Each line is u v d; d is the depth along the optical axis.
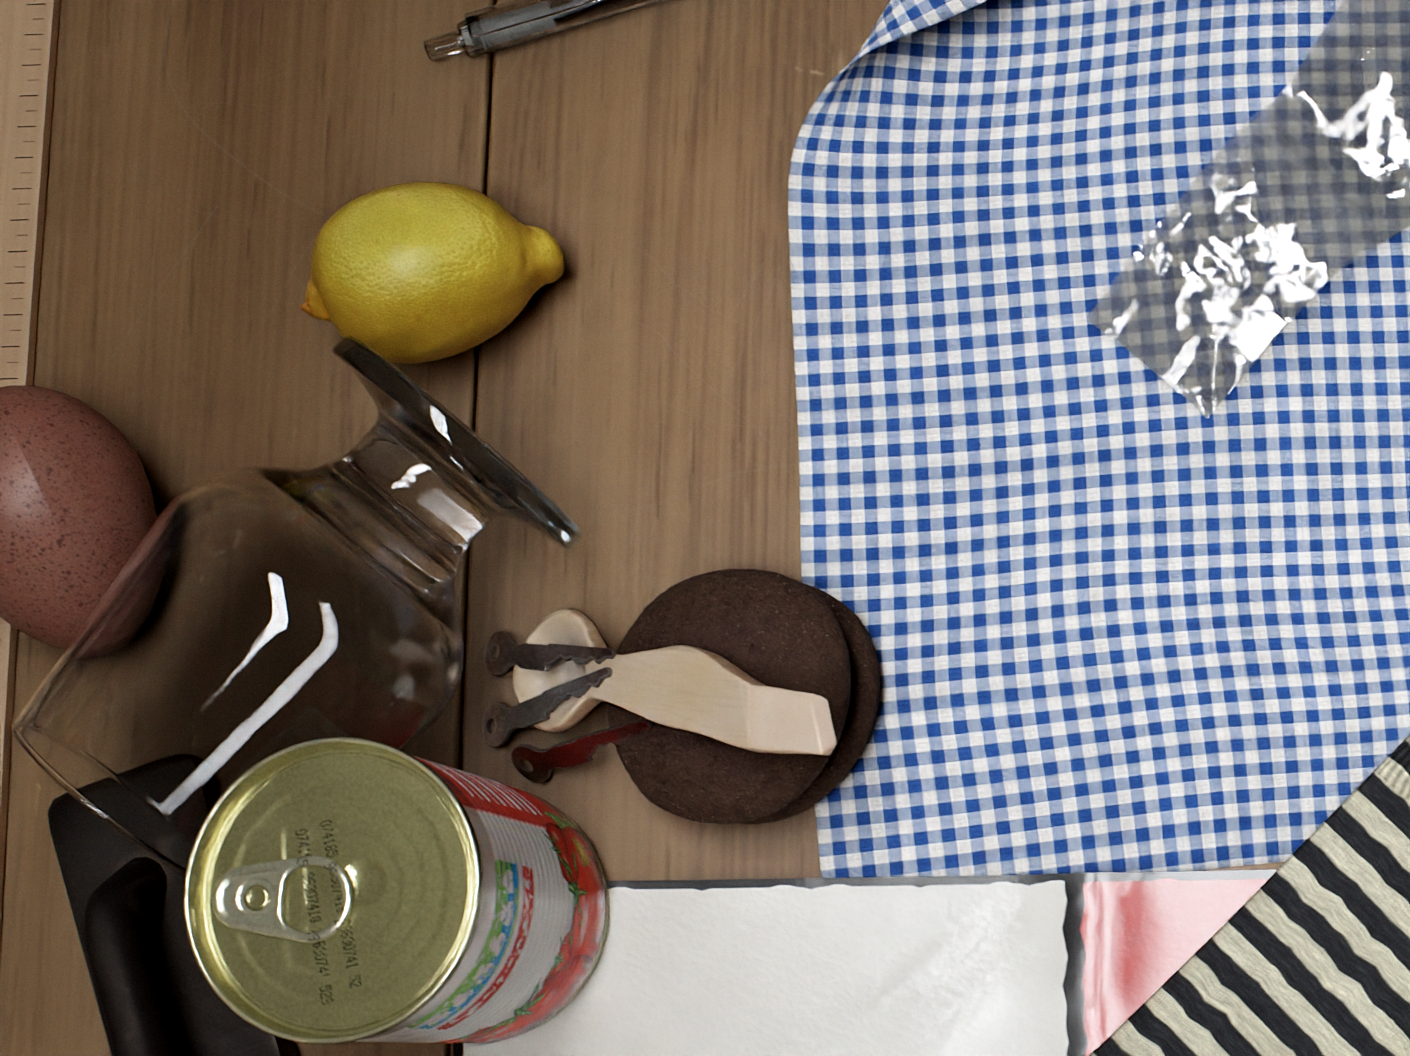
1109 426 0.718
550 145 0.733
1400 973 0.690
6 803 0.700
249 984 0.593
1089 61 0.736
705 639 0.671
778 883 0.696
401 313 0.680
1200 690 0.706
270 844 0.600
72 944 0.695
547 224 0.729
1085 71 0.736
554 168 0.732
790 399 0.720
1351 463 0.716
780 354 0.723
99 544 0.670
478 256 0.685
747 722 0.636
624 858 0.699
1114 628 0.707
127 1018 0.641
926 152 0.732
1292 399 0.720
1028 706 0.705
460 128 0.734
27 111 0.729
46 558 0.662
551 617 0.695
